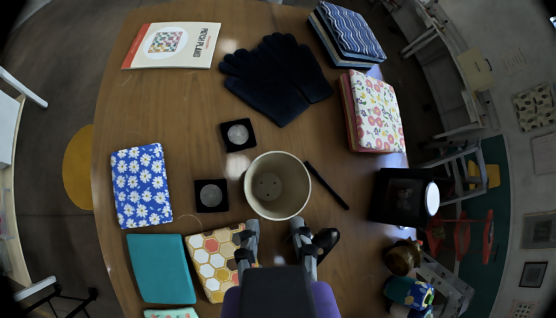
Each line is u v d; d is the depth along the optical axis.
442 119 2.064
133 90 0.262
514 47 0.645
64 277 0.439
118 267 0.200
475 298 1.209
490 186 1.265
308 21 0.428
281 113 0.345
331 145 0.379
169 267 0.227
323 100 0.394
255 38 0.369
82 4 0.655
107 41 0.825
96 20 0.767
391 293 0.330
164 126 0.277
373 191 0.398
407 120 1.704
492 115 1.258
